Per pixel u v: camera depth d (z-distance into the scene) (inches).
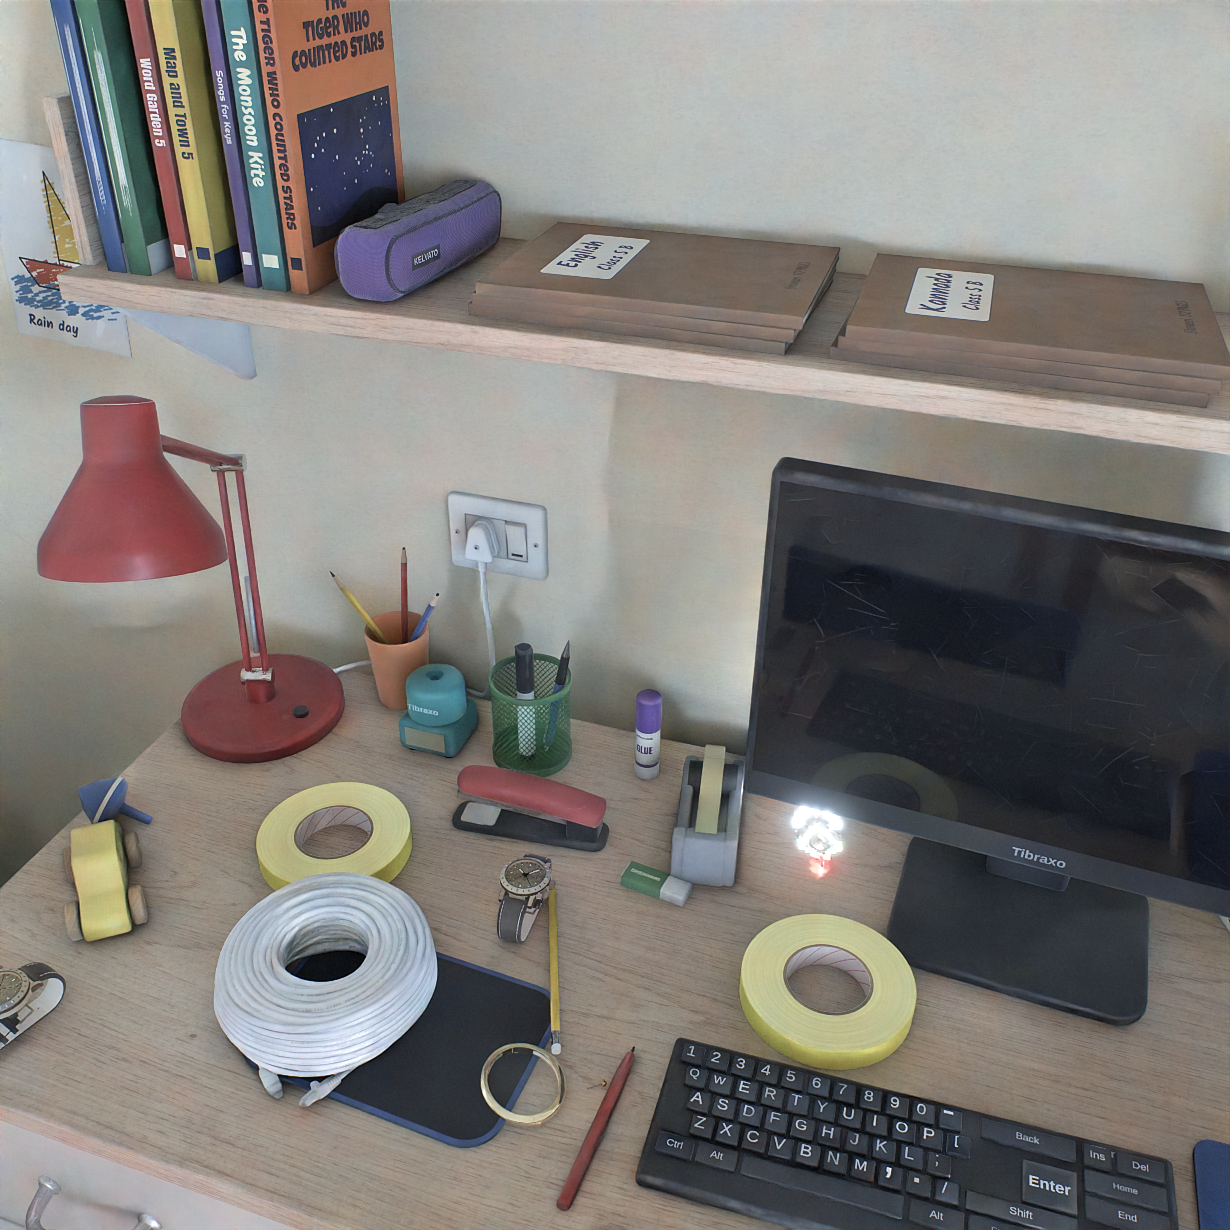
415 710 46.62
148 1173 33.37
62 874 42.04
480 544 47.69
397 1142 33.39
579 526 47.28
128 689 61.61
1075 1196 31.46
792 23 35.49
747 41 36.15
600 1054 35.92
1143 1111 34.40
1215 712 32.91
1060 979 37.78
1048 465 39.88
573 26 37.56
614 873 42.35
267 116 33.82
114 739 64.17
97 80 34.70
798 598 36.12
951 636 34.81
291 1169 32.67
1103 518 31.87
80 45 34.37
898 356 31.20
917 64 34.97
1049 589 32.92
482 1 38.07
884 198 37.20
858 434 41.50
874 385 31.00
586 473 45.91
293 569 53.48
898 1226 30.88
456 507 48.32
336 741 48.51
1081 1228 30.86
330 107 35.38
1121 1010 36.77
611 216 40.35
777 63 36.19
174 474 34.74
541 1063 35.64
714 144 38.03
